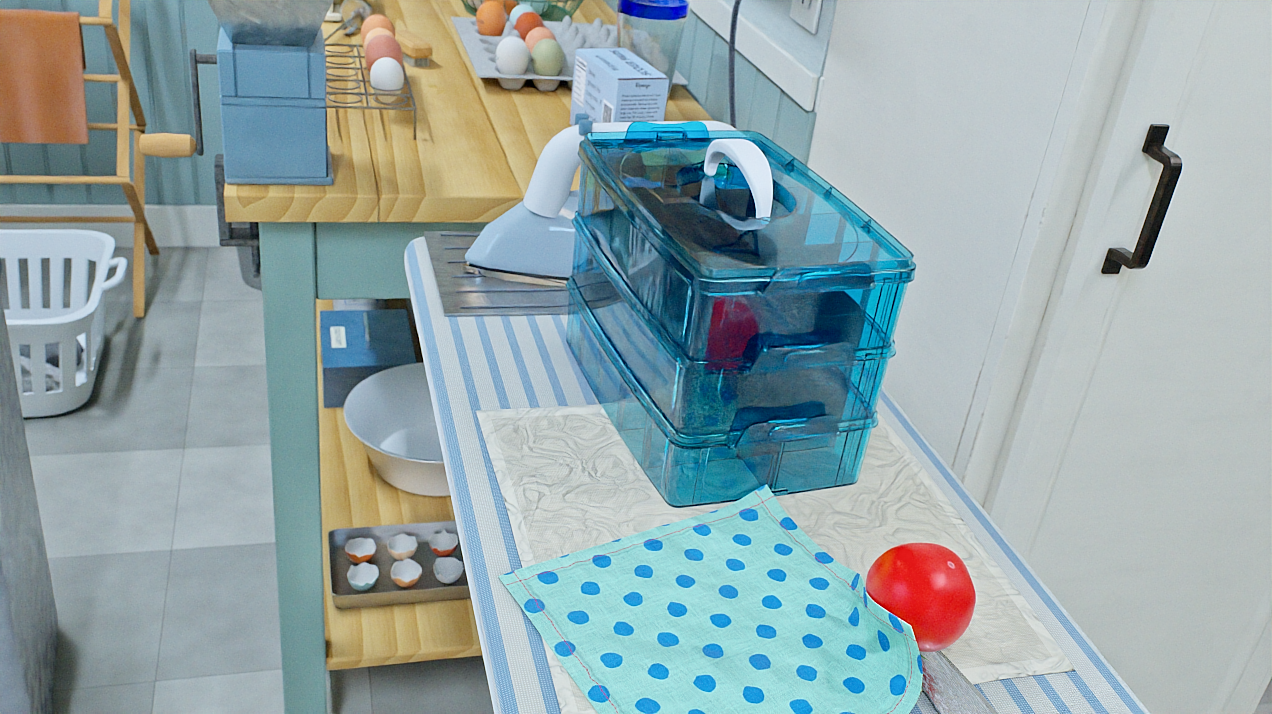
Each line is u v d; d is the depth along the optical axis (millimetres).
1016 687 677
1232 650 1195
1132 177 851
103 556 1946
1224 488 1064
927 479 854
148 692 1707
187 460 2198
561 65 1551
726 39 1473
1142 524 1060
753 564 745
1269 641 1191
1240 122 860
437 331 965
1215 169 876
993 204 935
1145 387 973
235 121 1147
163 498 2094
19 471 1535
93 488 2096
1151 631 1144
